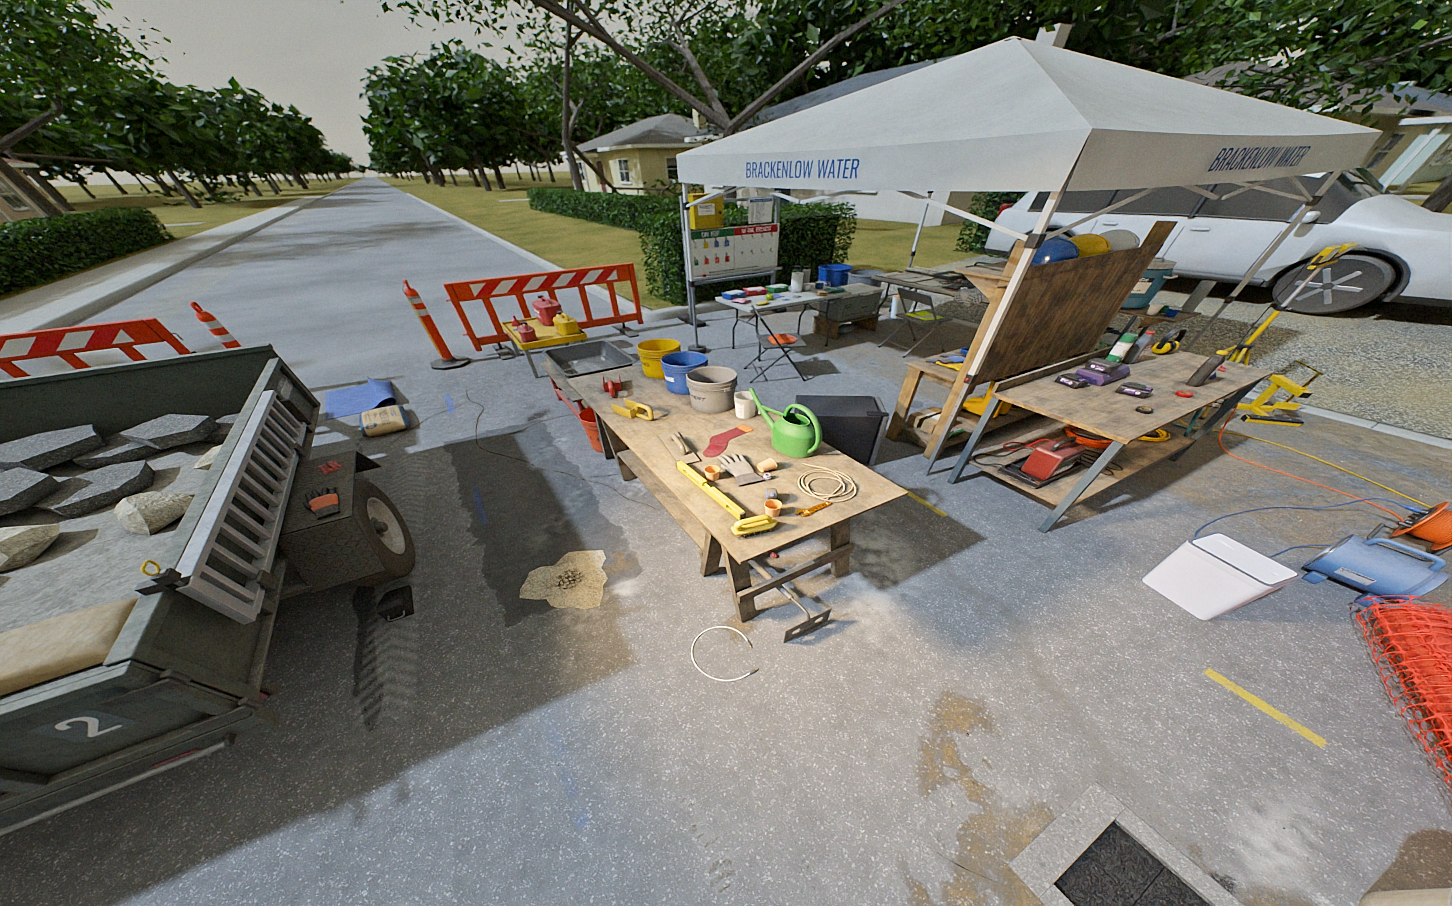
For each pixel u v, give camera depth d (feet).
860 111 9.663
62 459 7.291
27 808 3.545
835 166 8.064
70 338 11.286
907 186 7.147
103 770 3.654
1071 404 7.287
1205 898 4.125
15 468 6.716
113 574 5.516
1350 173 15.191
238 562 4.580
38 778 3.474
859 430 9.303
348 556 5.871
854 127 9.008
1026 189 5.837
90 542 6.016
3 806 3.435
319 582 5.762
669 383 8.256
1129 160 5.742
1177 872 4.260
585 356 12.590
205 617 4.199
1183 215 17.058
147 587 3.713
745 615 6.616
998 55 8.828
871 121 8.954
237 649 4.368
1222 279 16.900
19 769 3.393
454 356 16.331
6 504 6.106
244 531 5.329
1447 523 7.107
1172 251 17.693
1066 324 8.809
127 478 6.863
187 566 4.009
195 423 7.817
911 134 7.303
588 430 10.264
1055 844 4.450
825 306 16.914
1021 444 9.435
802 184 8.861
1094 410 7.098
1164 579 6.829
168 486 7.074
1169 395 7.475
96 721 3.431
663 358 8.225
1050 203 5.764
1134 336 8.013
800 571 6.588
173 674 3.411
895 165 7.160
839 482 5.935
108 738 3.582
